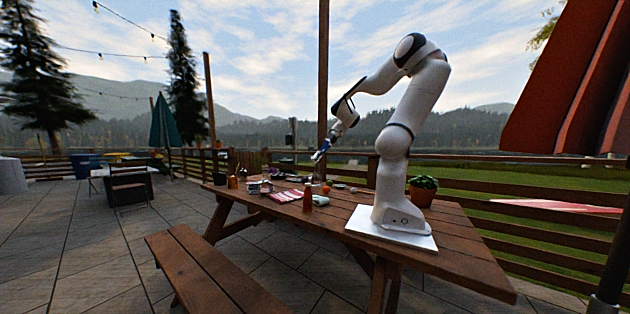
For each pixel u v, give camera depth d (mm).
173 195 3464
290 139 3030
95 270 1370
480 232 1983
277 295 1142
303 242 1773
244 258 1519
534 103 744
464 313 1020
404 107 555
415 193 874
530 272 1169
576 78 662
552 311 1033
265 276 1309
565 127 599
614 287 654
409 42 522
